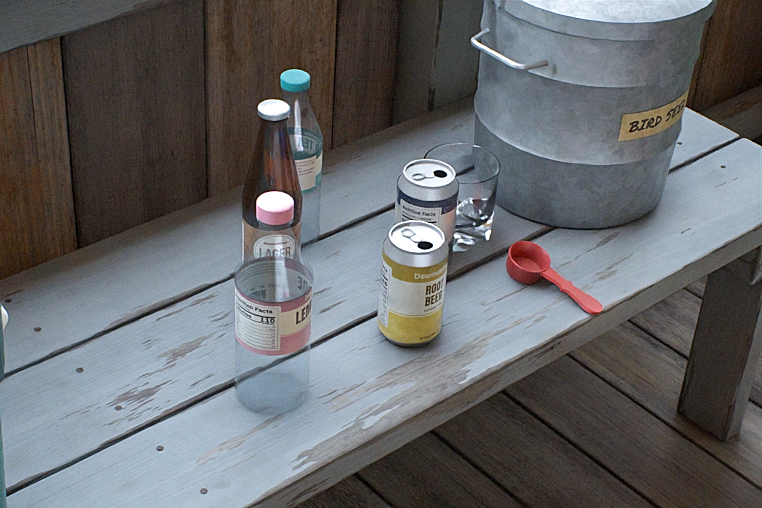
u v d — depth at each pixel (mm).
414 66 1870
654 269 1604
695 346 1972
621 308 1558
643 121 1580
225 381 1404
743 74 2528
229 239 1601
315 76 1800
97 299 1497
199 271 1548
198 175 1746
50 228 1629
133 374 1404
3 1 1391
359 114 1891
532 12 1511
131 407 1365
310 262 1575
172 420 1354
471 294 1545
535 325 1507
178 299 1510
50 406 1359
